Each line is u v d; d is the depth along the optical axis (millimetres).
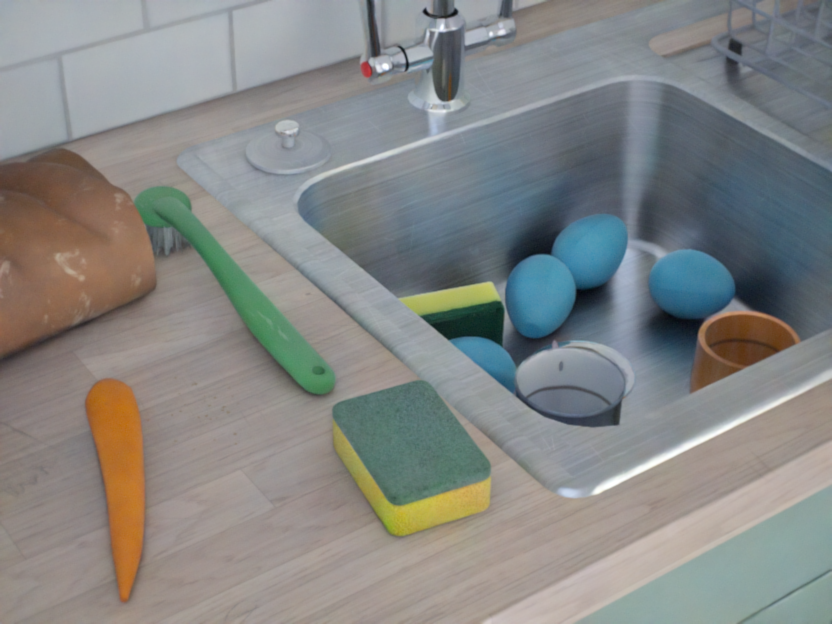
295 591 860
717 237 1372
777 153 1287
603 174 1410
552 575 871
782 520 1060
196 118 1308
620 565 895
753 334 1226
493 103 1328
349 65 1391
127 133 1286
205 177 1220
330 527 902
